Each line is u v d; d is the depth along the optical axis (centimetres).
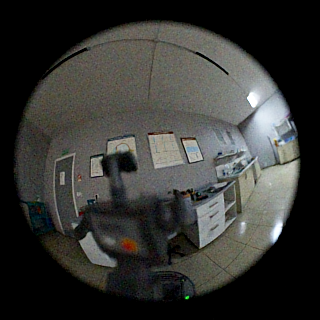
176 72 88.3
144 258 11.5
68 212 77.9
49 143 100.2
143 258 11.5
